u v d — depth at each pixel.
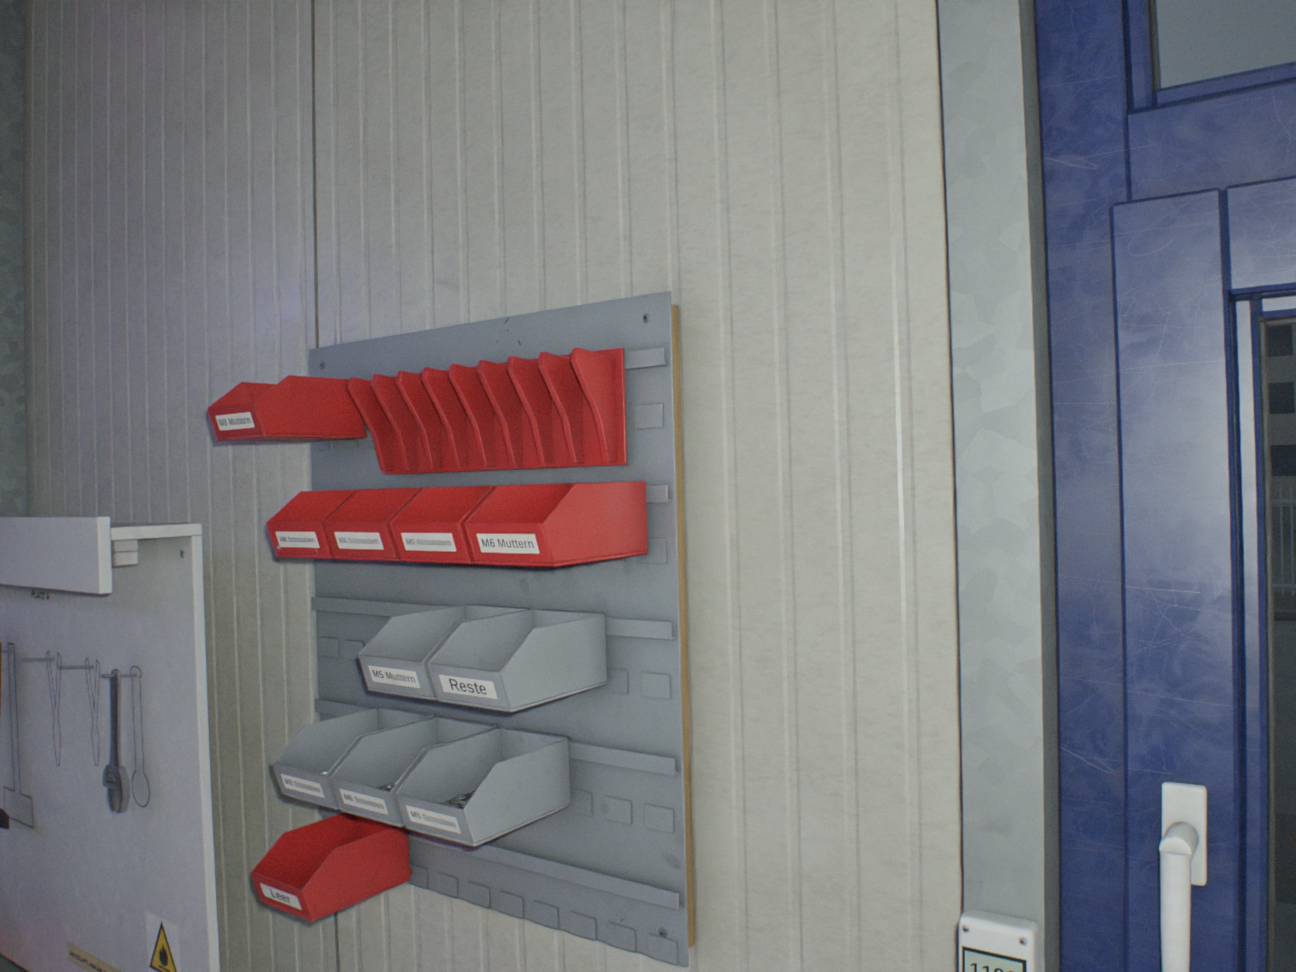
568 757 1.116
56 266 1.905
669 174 1.085
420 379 1.196
